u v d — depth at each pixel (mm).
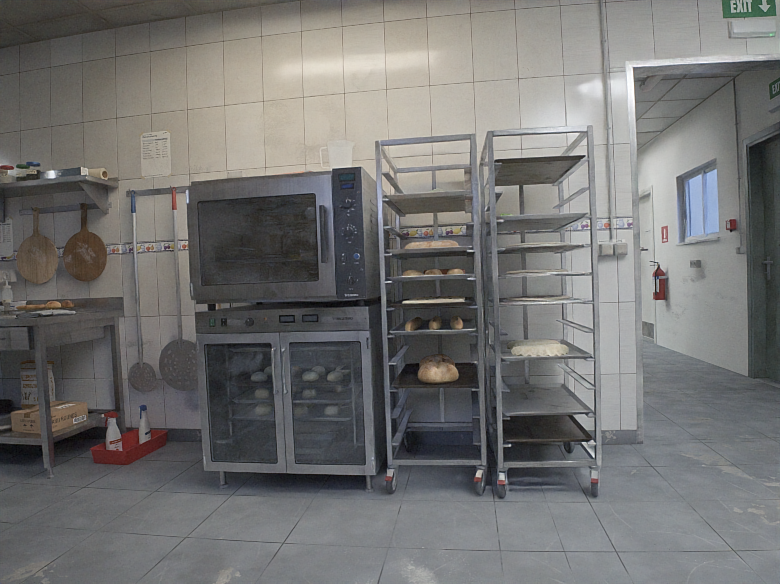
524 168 2318
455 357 2946
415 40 2913
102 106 3199
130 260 3206
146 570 1711
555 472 2484
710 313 5092
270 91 3041
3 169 3113
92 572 1695
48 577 1658
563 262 2752
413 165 2940
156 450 3035
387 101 2948
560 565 1668
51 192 3223
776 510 1932
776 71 3765
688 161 5457
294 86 3020
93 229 3236
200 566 1738
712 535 1788
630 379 2817
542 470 2519
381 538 1910
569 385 2864
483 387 2252
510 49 2842
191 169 3128
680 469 2424
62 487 2464
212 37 3081
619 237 2799
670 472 2395
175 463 2801
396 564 1724
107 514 2158
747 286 4349
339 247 2221
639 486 2260
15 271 3321
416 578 1635
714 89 4679
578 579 1581
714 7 2682
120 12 2991
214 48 3081
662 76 4176
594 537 1838
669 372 4770
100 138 3208
